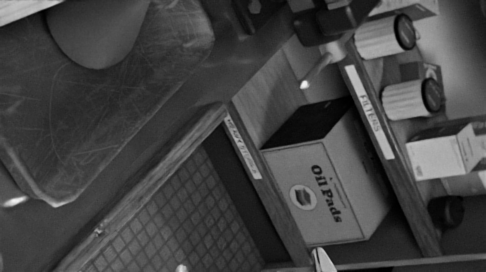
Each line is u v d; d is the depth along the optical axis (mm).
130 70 898
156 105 865
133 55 904
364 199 2262
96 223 812
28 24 805
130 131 834
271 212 2298
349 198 2209
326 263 254
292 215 2338
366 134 2310
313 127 2253
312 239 2347
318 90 2440
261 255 2455
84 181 783
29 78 798
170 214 2208
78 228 821
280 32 1107
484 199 2230
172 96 942
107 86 871
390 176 2042
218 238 2332
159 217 2177
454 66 2189
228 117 2188
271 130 2334
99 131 851
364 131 2305
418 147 2073
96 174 794
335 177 2197
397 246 2230
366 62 2005
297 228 2353
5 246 756
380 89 2036
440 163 2055
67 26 815
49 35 823
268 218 2361
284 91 2401
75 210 821
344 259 2293
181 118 948
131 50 903
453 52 2168
